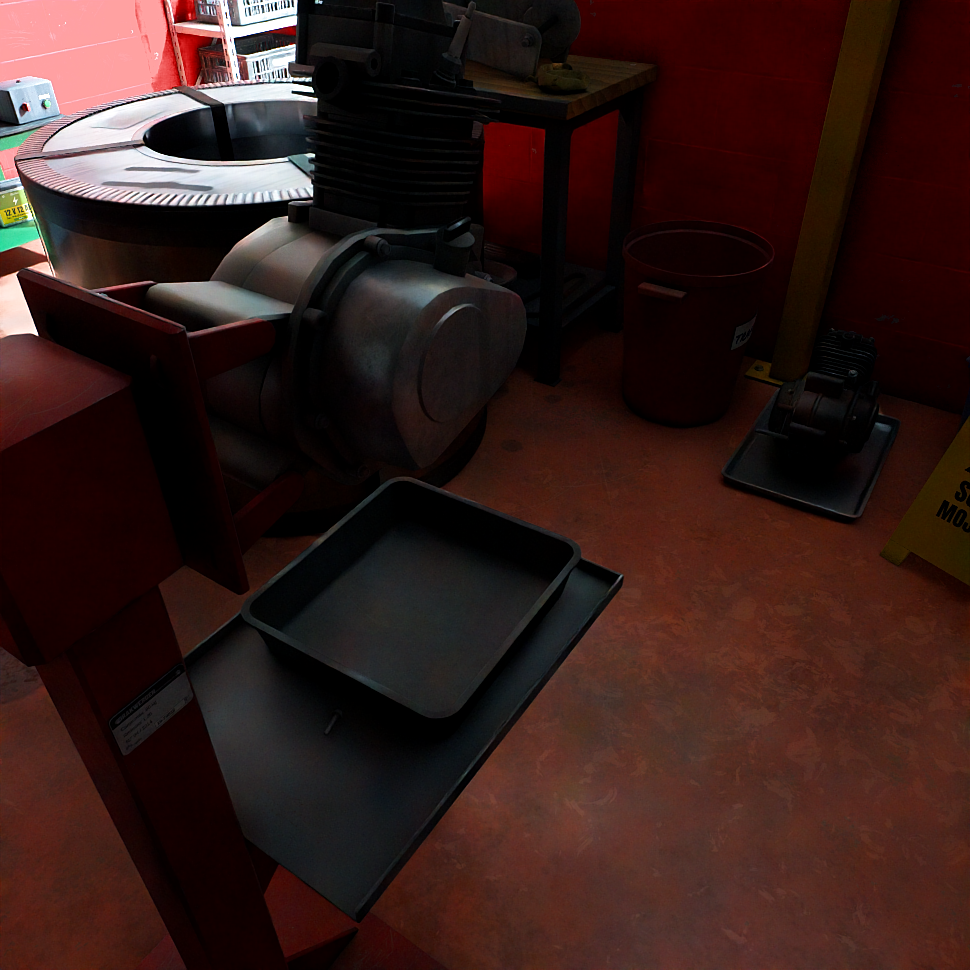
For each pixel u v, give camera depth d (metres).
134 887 1.327
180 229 1.539
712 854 1.358
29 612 0.529
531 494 2.110
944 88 2.006
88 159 1.746
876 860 1.347
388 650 1.047
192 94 2.163
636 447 2.266
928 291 2.256
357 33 0.674
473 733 0.953
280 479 0.685
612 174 2.599
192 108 2.071
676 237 2.345
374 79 0.680
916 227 2.193
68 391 0.513
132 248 1.586
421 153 0.707
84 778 1.484
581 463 2.211
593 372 2.586
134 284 0.649
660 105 2.408
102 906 1.304
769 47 2.174
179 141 2.038
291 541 1.979
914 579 1.852
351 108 0.684
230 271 0.713
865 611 1.778
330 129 0.725
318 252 0.712
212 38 4.234
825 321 2.456
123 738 0.661
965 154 2.050
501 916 1.284
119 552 0.572
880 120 2.116
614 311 2.750
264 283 0.694
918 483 2.125
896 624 1.748
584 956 1.237
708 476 2.159
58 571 0.536
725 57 2.246
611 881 1.325
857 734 1.536
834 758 1.496
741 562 1.902
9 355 0.550
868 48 1.957
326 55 0.668
